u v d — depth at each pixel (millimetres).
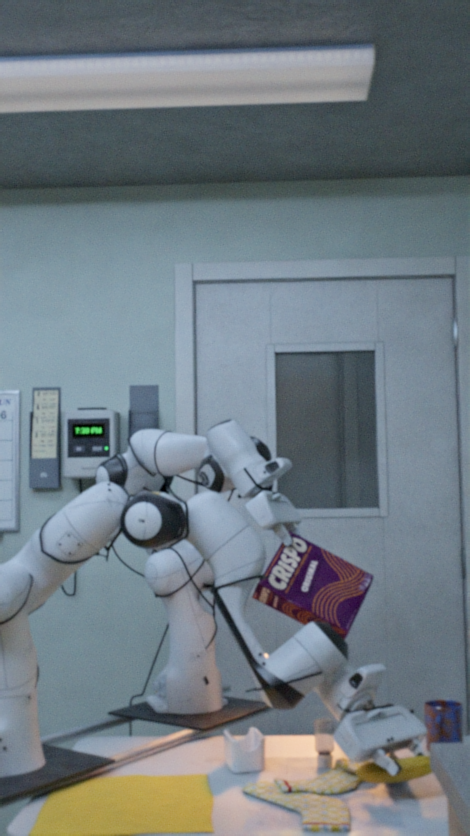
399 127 2833
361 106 2675
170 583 2173
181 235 3303
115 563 3218
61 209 3331
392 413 3219
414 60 2396
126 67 2324
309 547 1992
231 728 3155
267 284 3276
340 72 2333
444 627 3151
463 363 3205
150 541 1679
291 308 3265
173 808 1596
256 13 2151
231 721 2170
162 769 1829
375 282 3259
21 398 3281
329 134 2880
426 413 3213
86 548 1757
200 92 2437
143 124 2782
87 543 1753
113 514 1753
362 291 3259
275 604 1928
